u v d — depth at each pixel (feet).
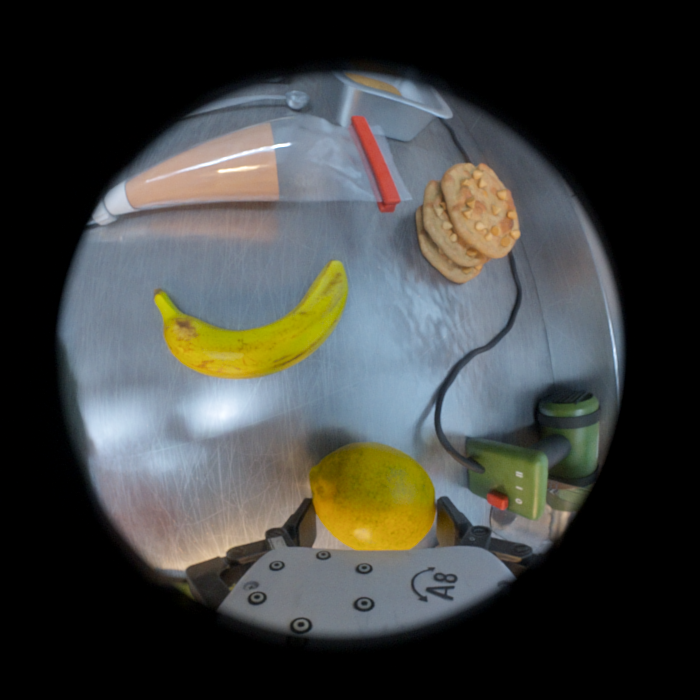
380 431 0.622
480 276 0.823
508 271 0.897
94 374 0.412
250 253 0.563
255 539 0.488
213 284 0.527
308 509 0.421
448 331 0.734
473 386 0.747
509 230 0.598
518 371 0.842
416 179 0.786
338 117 0.676
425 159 0.827
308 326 0.491
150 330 0.470
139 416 0.442
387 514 0.361
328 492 0.402
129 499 0.403
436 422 0.631
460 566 0.195
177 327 0.431
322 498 0.403
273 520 0.509
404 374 0.663
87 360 0.408
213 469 0.483
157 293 0.455
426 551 0.241
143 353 0.460
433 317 0.720
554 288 0.871
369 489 0.381
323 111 0.698
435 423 0.632
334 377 0.598
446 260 0.716
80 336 0.405
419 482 0.419
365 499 0.372
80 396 0.393
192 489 0.460
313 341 0.498
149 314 0.472
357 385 0.615
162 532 0.418
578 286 0.757
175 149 0.513
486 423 0.753
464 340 0.754
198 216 0.527
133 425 0.435
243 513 0.489
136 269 0.467
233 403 0.516
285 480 0.531
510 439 0.792
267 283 0.570
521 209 0.924
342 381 0.604
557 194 0.722
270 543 0.301
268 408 0.540
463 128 1.012
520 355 0.857
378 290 0.667
